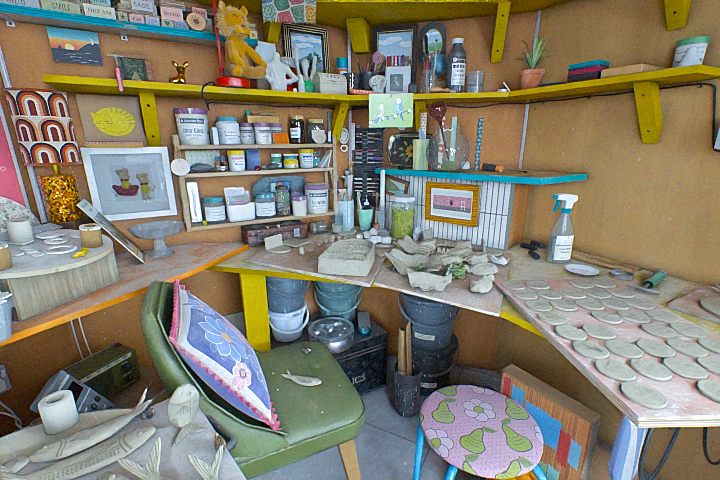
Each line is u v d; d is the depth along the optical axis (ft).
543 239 5.122
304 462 4.522
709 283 3.649
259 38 4.847
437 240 5.116
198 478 1.852
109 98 4.182
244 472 2.891
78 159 3.896
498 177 4.347
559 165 4.775
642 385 2.072
